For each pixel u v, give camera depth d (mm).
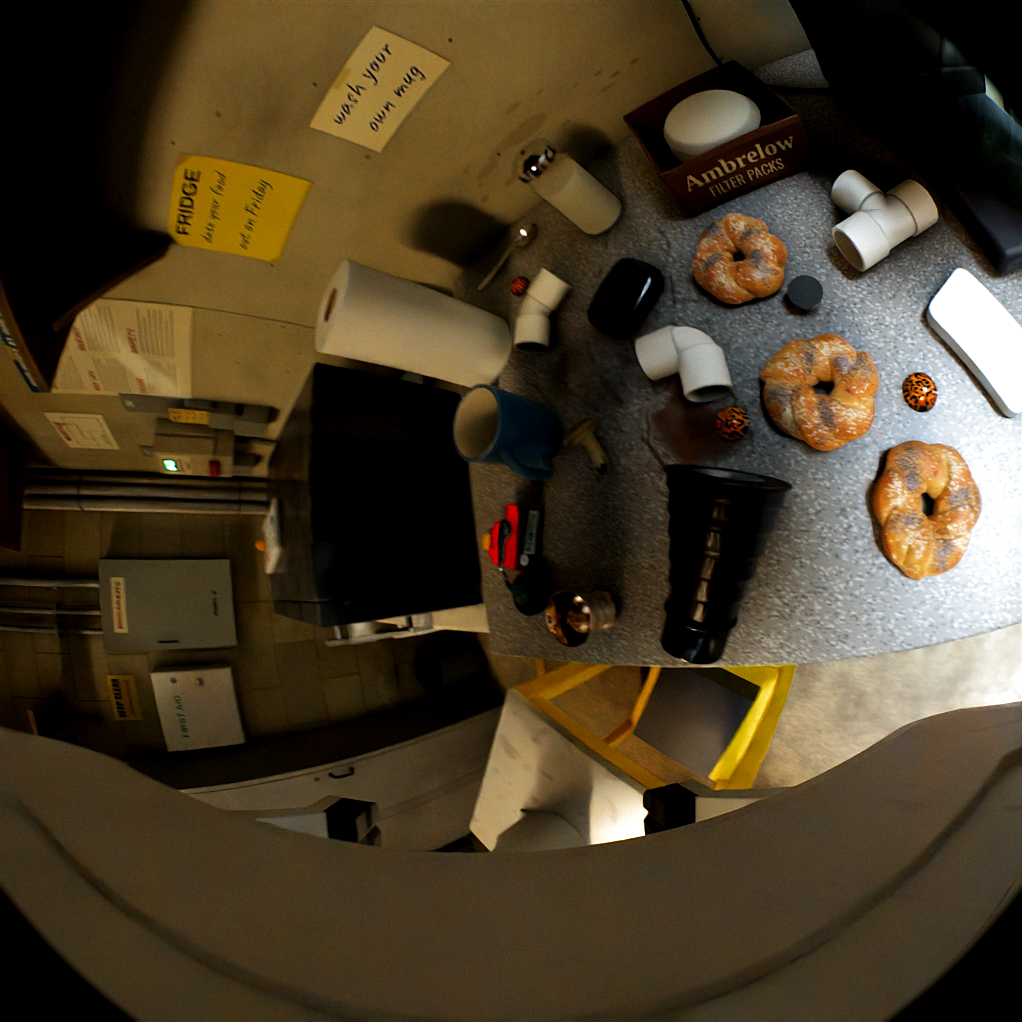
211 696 1098
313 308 590
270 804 916
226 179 277
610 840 420
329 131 270
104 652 883
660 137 275
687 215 288
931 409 153
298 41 137
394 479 513
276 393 847
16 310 118
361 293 334
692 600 239
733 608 234
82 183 131
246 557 1449
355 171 342
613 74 235
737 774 428
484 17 160
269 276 479
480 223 478
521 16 161
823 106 143
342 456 465
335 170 331
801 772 781
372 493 486
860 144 135
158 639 1024
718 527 212
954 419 139
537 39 192
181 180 241
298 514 473
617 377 360
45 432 561
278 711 1369
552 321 424
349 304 330
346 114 254
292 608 531
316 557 416
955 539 130
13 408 388
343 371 486
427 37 177
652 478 332
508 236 489
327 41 150
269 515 611
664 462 323
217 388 745
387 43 174
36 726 405
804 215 203
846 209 160
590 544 382
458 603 543
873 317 179
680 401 311
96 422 656
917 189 96
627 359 351
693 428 301
